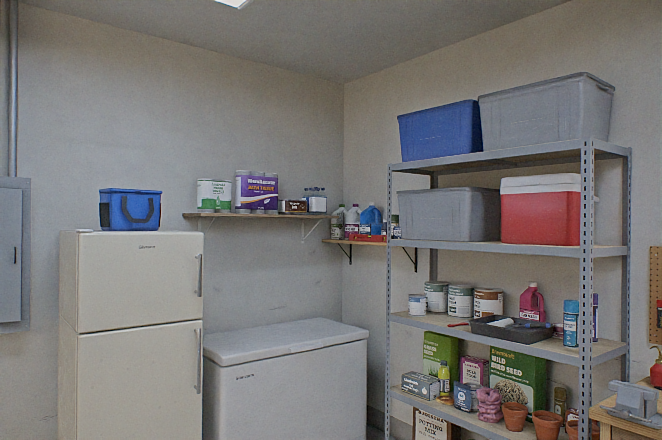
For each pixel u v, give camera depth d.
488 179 2.825
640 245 2.179
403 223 2.831
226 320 3.281
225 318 3.277
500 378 2.535
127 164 2.865
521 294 2.523
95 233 2.145
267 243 3.484
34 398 2.571
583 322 1.949
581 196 1.959
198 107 3.145
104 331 2.186
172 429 2.366
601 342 2.215
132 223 2.457
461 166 2.880
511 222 2.323
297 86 3.643
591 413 1.755
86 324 2.119
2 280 2.371
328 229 3.843
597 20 2.337
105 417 2.170
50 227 2.614
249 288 3.393
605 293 2.298
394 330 3.446
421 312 2.785
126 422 2.228
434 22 2.720
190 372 2.423
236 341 2.856
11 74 2.444
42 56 2.585
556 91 2.093
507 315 2.718
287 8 2.560
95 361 2.143
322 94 3.796
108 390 2.178
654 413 1.668
